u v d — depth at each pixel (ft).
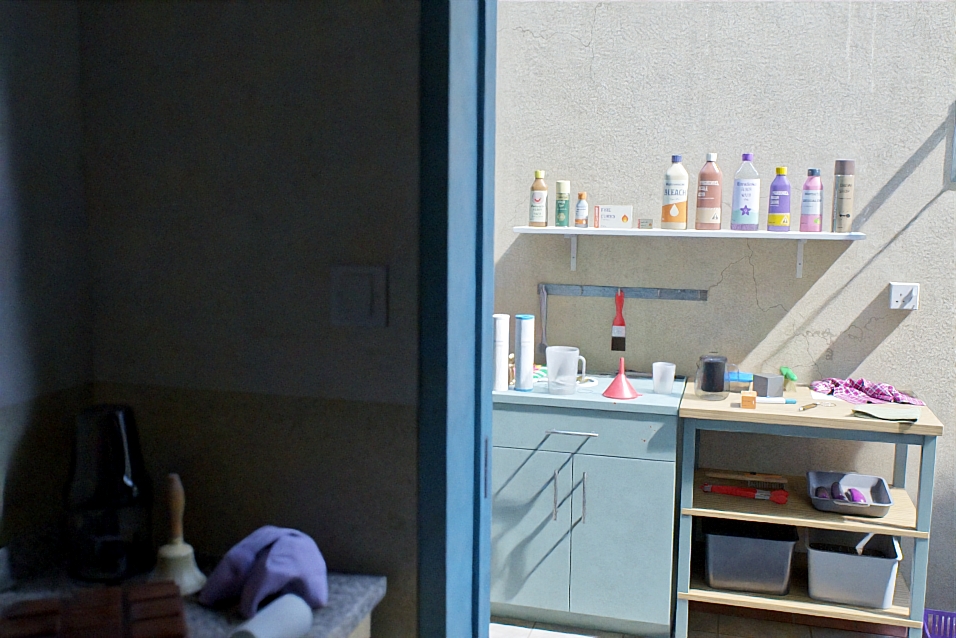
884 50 10.124
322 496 4.523
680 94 10.760
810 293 10.637
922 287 10.309
